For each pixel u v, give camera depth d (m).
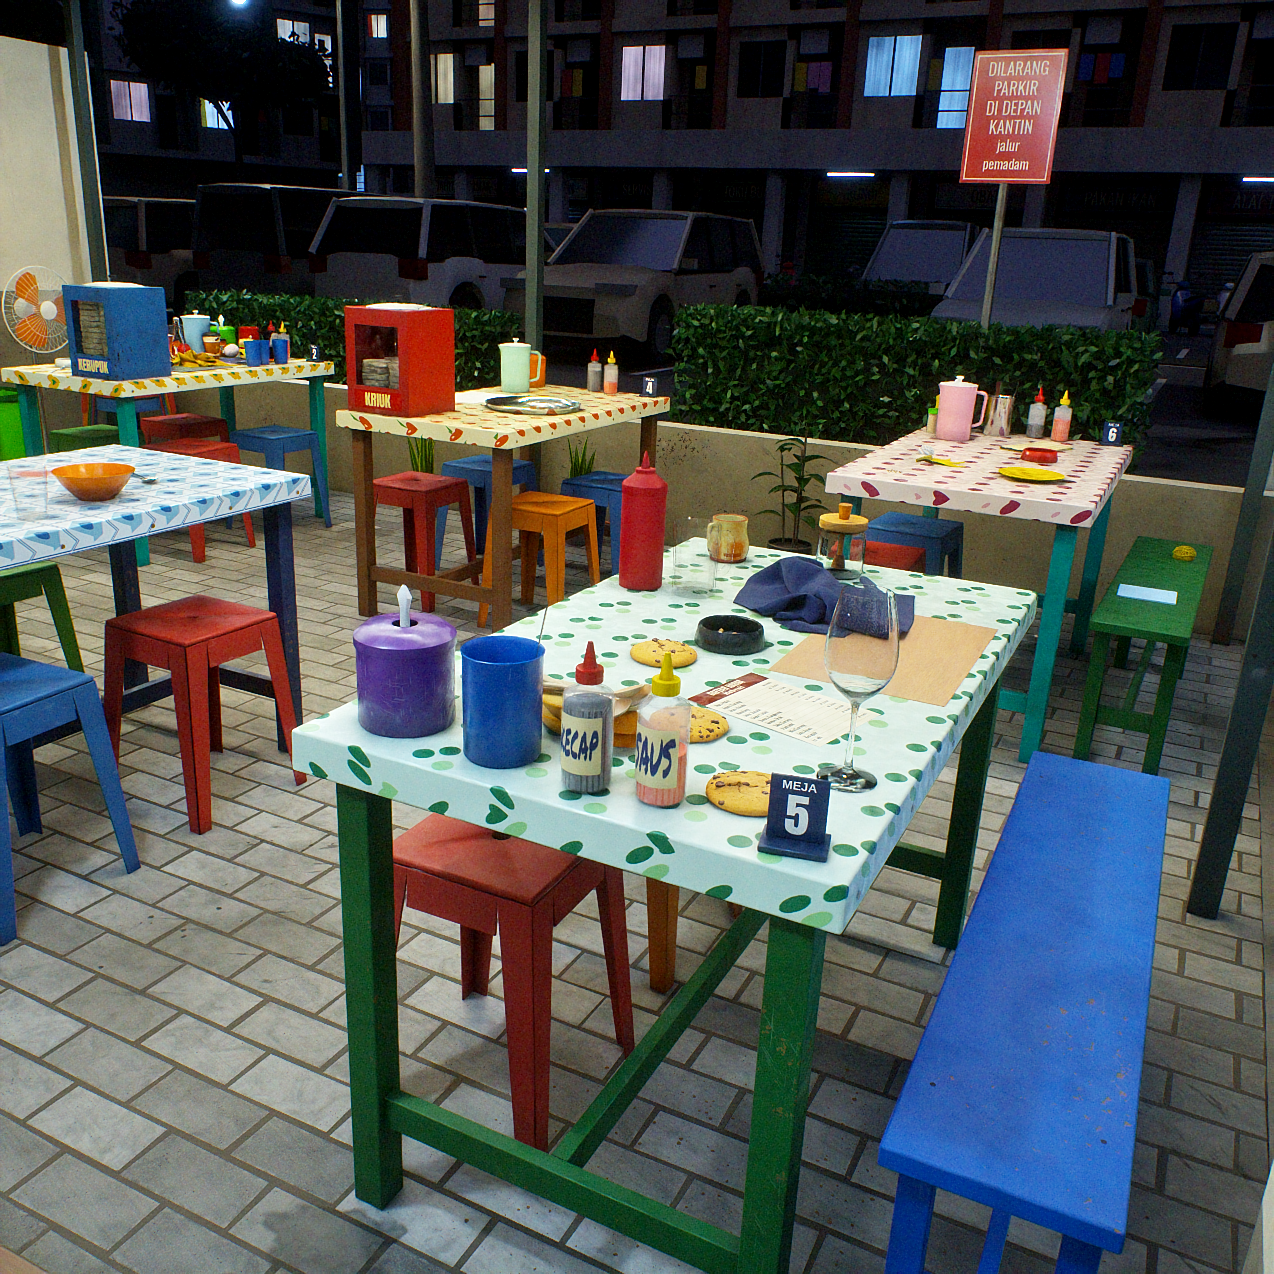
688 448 5.144
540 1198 1.661
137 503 2.484
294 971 2.146
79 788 2.802
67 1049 1.918
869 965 2.240
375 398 3.852
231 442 5.158
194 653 2.531
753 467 5.026
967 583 2.145
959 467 3.342
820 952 1.207
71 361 4.485
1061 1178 1.154
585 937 2.289
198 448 4.715
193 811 2.604
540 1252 1.573
